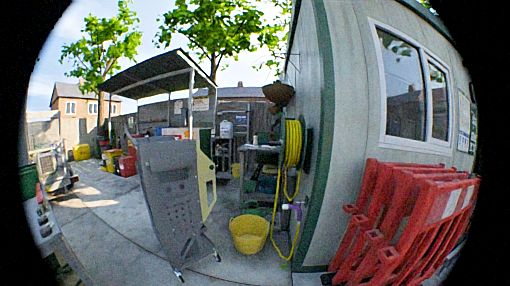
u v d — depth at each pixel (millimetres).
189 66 2282
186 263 753
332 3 467
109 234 892
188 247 803
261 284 758
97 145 3558
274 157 2992
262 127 3499
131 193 1850
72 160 2944
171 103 3688
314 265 805
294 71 1504
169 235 693
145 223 1257
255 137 1964
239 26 2973
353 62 541
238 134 3548
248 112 3380
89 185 1702
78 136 3208
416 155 542
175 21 3107
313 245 771
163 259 862
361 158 630
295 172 1353
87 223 866
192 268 846
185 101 3608
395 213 322
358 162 637
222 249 1106
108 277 466
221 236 1283
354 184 661
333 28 516
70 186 1323
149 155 582
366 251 618
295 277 800
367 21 447
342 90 587
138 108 3930
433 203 186
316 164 725
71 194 1197
